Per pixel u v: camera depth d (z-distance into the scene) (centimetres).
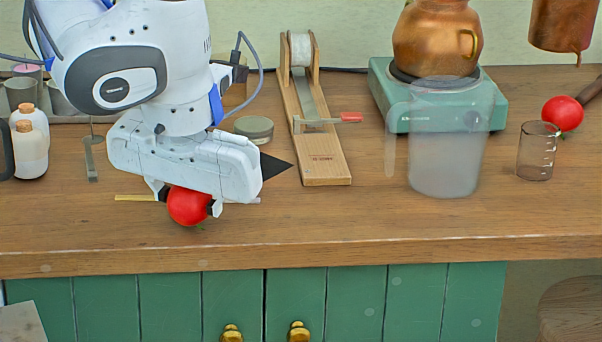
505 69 178.6
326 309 132.0
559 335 162.0
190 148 113.8
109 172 137.3
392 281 130.9
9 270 118.8
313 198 132.1
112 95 100.3
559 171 141.6
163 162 116.7
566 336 161.9
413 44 150.3
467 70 152.8
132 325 129.6
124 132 115.0
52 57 100.6
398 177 138.4
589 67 180.4
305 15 172.2
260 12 171.1
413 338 136.0
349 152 145.4
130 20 99.5
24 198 129.9
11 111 152.5
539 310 168.7
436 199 132.8
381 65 161.7
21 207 127.7
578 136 152.8
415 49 150.1
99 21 100.4
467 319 135.4
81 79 98.4
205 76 107.6
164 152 113.6
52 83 153.6
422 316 134.3
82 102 100.2
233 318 130.9
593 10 152.0
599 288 175.3
